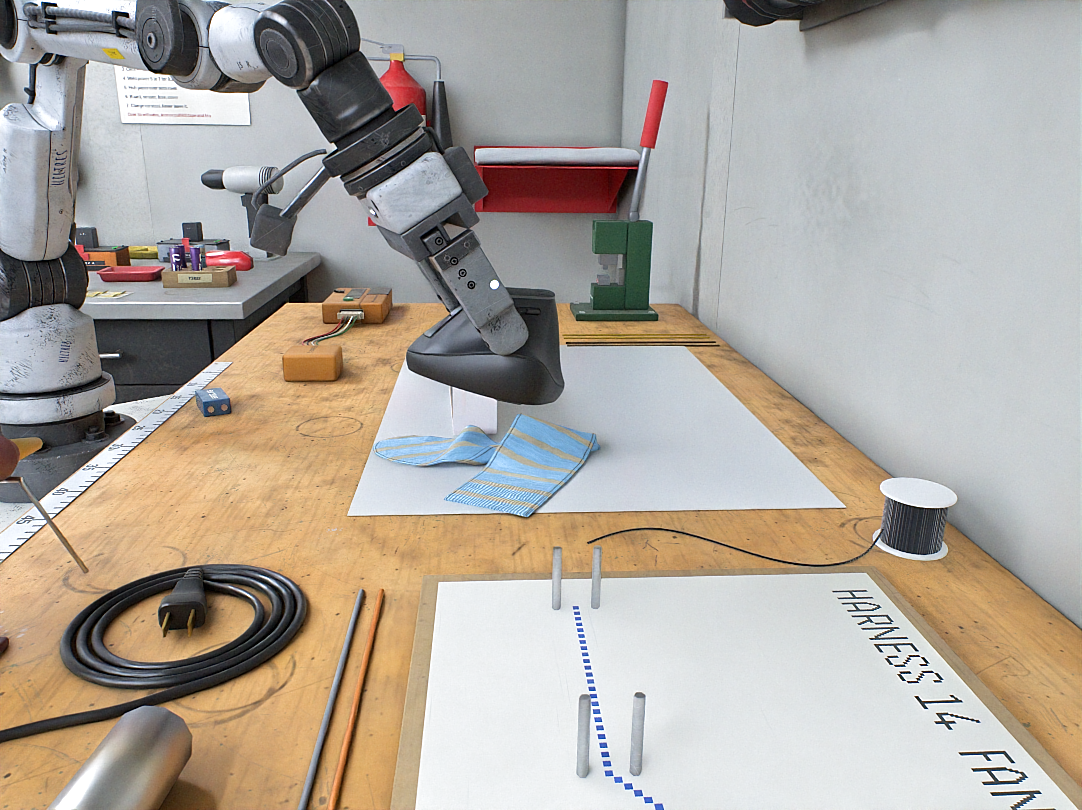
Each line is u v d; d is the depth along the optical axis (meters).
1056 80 0.493
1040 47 0.507
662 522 0.598
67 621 0.464
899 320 0.681
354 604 0.486
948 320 0.609
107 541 0.558
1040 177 0.508
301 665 0.428
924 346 0.643
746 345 1.080
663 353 1.086
